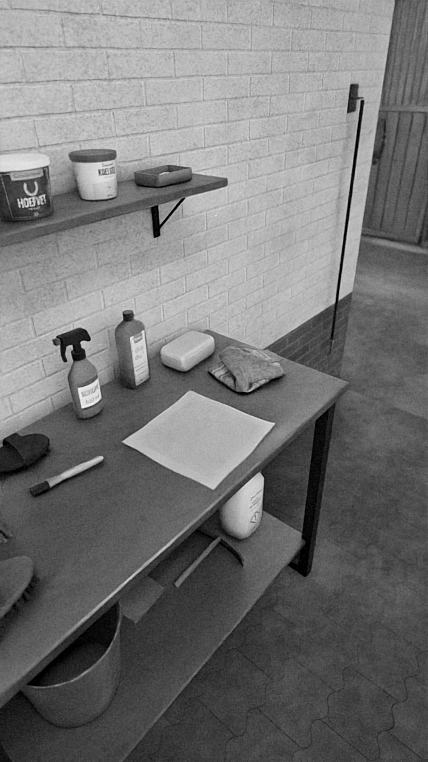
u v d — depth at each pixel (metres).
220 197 1.581
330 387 1.400
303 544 1.766
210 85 1.387
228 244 1.696
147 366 1.420
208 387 1.414
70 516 1.014
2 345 1.170
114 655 1.231
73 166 1.057
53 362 1.301
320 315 2.454
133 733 1.269
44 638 0.797
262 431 1.232
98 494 1.065
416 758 1.376
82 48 1.071
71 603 0.848
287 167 1.806
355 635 1.677
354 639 1.665
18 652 0.778
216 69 1.383
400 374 3.080
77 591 0.867
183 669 1.402
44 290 1.205
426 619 1.720
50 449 1.196
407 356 3.268
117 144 1.221
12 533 0.977
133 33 1.151
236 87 1.467
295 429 1.242
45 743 1.255
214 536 1.769
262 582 1.634
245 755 1.391
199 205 1.520
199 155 1.447
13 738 1.266
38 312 1.214
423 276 4.488
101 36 1.094
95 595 0.860
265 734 1.434
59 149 1.110
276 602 1.786
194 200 1.495
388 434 2.583
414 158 4.886
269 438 1.214
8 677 0.746
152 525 0.990
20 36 0.968
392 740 1.414
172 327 1.621
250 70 1.487
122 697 1.343
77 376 1.228
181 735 1.436
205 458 1.153
